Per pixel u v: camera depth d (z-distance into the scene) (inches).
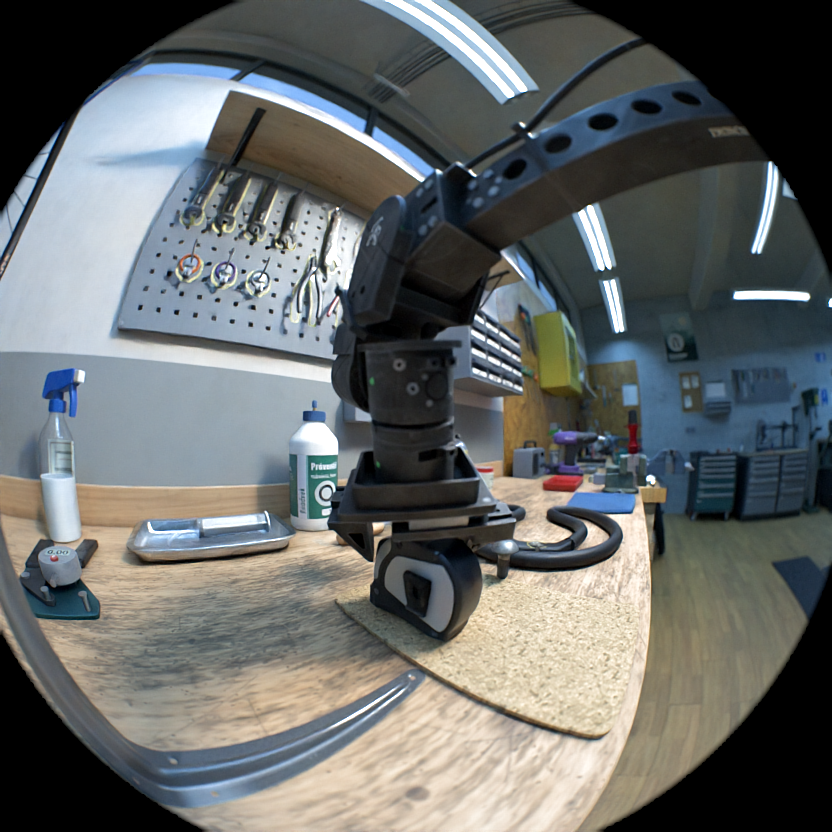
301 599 8.92
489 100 31.03
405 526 7.05
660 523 53.35
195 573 8.96
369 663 5.79
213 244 15.30
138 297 11.76
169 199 11.61
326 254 23.39
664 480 97.43
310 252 21.51
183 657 4.07
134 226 10.42
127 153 6.58
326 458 17.77
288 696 4.05
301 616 7.79
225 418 17.43
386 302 5.46
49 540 4.49
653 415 104.53
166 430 14.28
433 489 6.59
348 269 24.50
